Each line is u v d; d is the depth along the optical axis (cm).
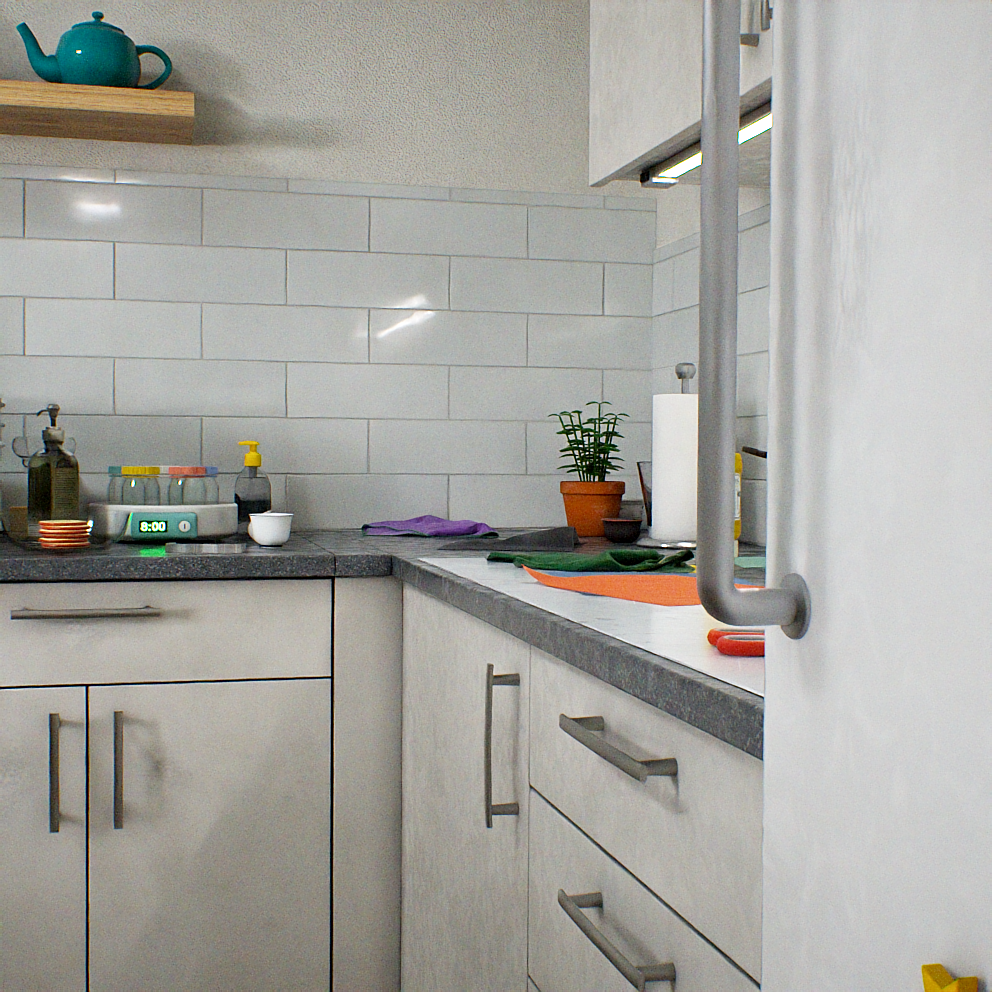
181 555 193.1
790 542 68.0
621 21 182.5
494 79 263.1
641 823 103.4
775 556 69.6
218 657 195.0
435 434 261.5
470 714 158.2
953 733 54.2
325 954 199.9
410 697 194.8
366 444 258.4
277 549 206.6
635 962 104.6
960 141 53.8
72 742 190.6
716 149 65.0
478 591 146.4
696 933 93.3
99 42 228.8
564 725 111.4
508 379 264.6
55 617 186.5
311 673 198.2
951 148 54.4
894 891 58.5
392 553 200.0
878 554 59.8
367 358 258.0
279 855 197.9
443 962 172.5
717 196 65.0
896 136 58.4
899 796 58.1
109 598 191.3
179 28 249.0
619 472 270.4
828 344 64.2
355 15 256.5
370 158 257.9
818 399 65.2
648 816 101.9
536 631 124.3
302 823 198.5
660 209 268.7
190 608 193.9
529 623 126.6
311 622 198.0
